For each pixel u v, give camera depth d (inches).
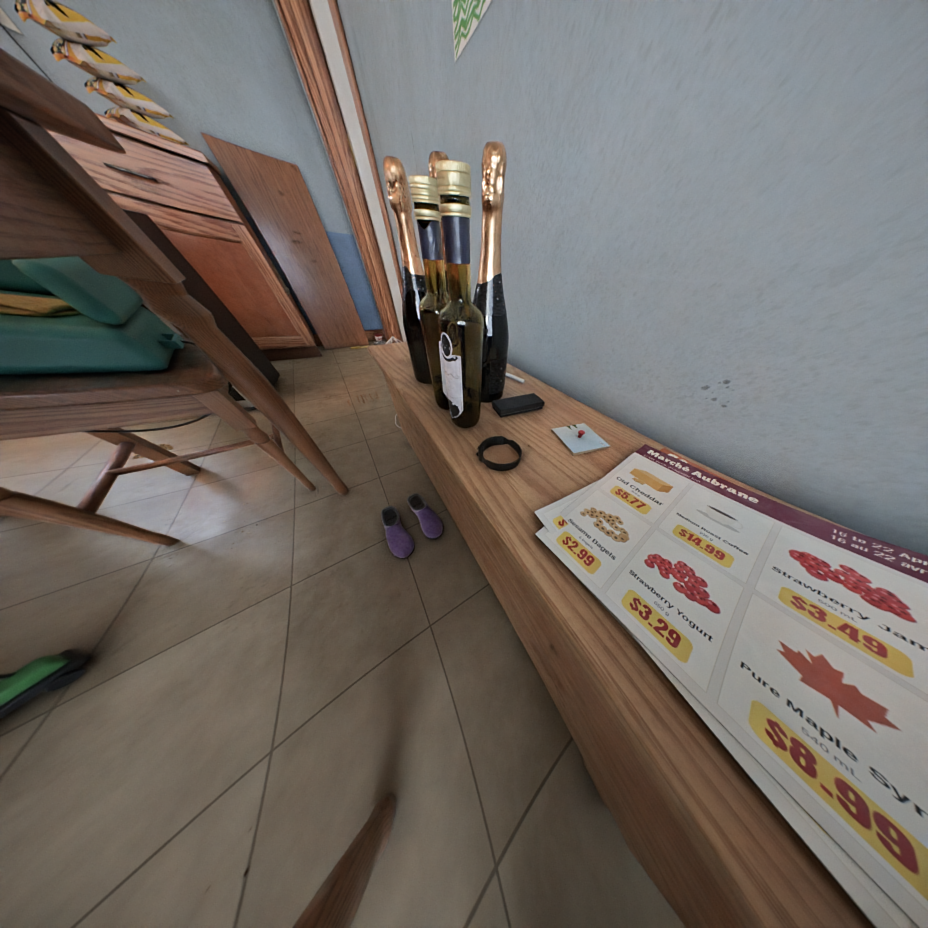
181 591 24.38
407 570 25.35
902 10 8.77
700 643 7.36
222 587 24.43
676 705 6.67
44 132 13.58
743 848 5.58
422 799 15.87
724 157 10.98
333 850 15.14
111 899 15.32
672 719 6.50
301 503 31.86
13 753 18.82
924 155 8.73
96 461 37.39
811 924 5.31
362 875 11.63
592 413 18.02
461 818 15.50
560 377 21.58
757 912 5.31
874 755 6.41
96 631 22.69
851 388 10.28
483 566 21.29
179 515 30.60
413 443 33.01
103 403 18.96
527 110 16.93
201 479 34.97
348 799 15.99
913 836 5.84
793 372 11.01
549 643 12.58
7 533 29.55
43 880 15.96
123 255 14.50
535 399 18.11
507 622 22.01
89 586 25.24
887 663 7.57
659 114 12.15
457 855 14.91
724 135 10.91
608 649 7.35
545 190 17.17
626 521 10.37
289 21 50.82
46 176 13.11
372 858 12.54
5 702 19.55
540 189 17.46
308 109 59.19
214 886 15.03
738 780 6.06
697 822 5.70
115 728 18.84
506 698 18.57
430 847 15.03
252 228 63.12
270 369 56.75
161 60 52.23
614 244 14.58
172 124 54.57
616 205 14.04
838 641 7.78
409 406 18.53
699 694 6.62
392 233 44.36
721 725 6.35
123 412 20.20
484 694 18.69
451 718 17.86
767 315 11.02
